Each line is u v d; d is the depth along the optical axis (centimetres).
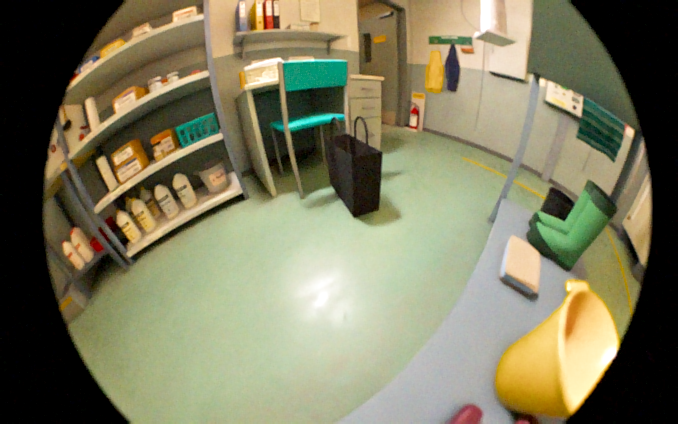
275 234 84.5
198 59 66.9
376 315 51.8
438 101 204.3
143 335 29.6
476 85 149.2
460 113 188.2
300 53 115.0
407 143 191.6
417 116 231.7
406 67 197.7
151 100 43.0
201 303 51.3
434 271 63.1
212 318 47.2
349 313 53.0
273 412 24.8
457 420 12.0
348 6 104.4
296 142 162.4
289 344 43.9
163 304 45.7
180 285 56.1
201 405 19.1
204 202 95.5
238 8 51.6
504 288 35.2
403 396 20.6
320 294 59.1
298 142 163.8
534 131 116.3
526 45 64.2
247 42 82.9
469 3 79.5
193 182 111.0
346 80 83.0
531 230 44.4
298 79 68.8
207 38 44.1
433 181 119.2
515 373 12.8
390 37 178.8
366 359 40.1
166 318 41.0
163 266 63.0
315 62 67.0
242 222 92.8
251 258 72.3
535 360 10.2
